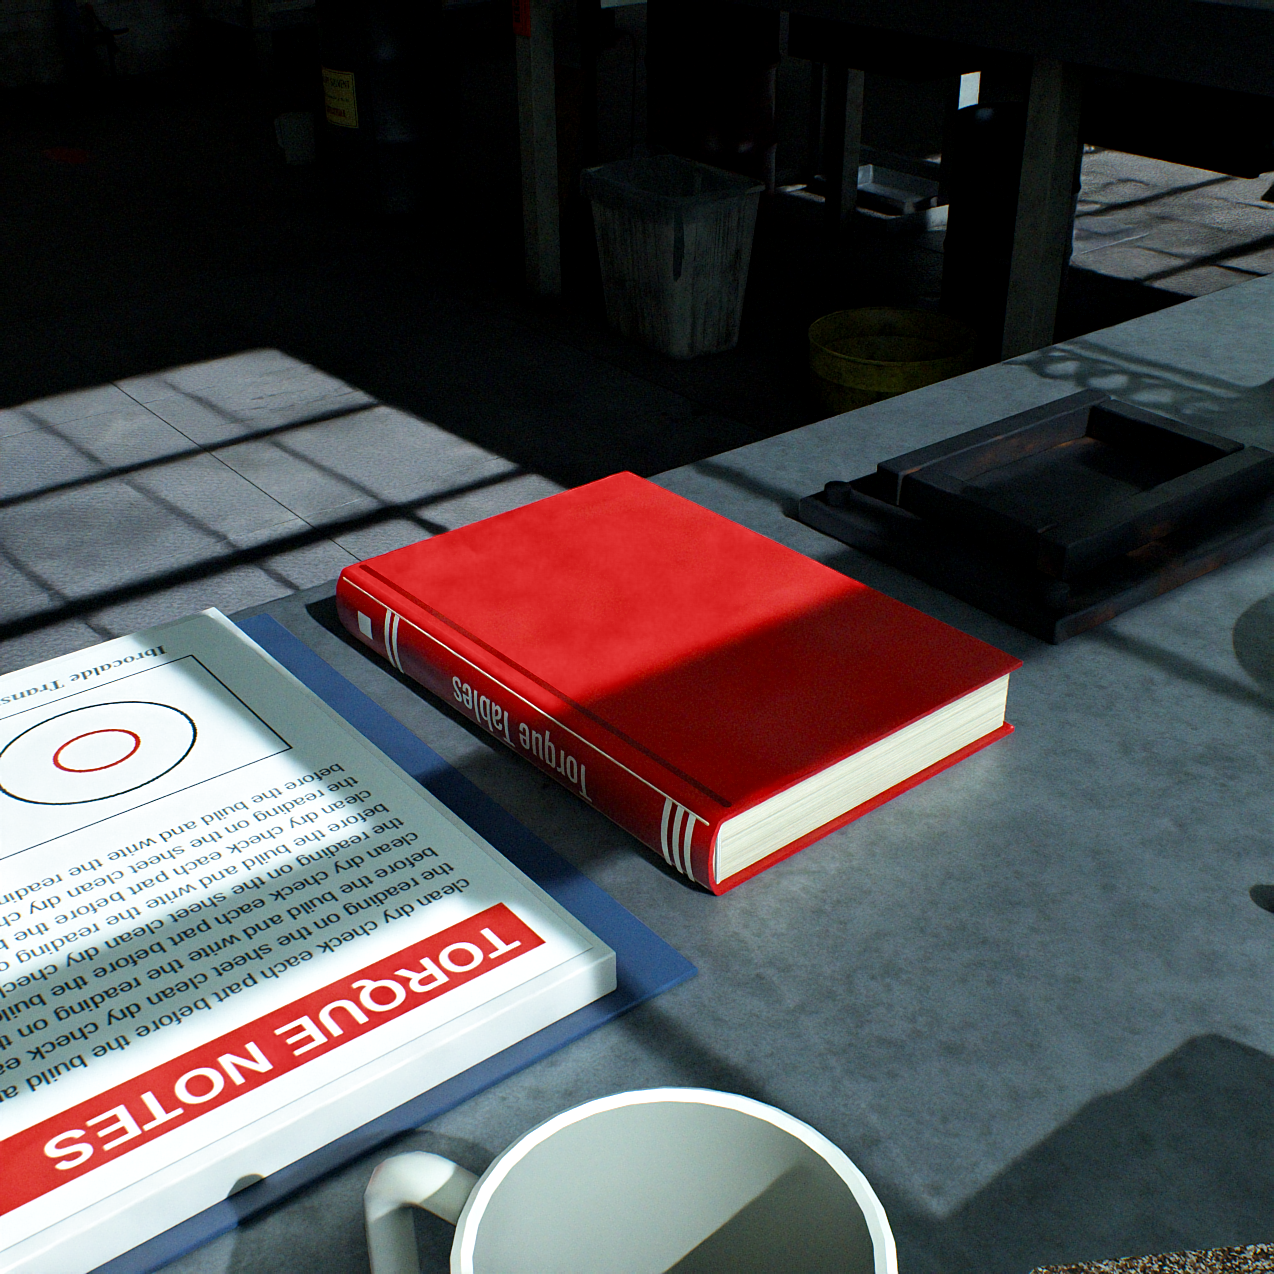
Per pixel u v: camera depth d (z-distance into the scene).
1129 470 0.808
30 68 6.408
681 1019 0.485
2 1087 0.438
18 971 0.479
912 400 0.925
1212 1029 0.480
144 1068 0.444
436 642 0.628
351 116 4.552
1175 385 0.943
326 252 4.393
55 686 0.621
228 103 6.132
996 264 3.731
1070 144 2.646
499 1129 0.448
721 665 0.604
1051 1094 0.458
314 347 3.724
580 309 3.952
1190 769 0.599
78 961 0.482
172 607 2.630
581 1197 0.334
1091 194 4.873
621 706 0.580
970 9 2.585
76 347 3.735
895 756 0.579
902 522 0.757
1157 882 0.541
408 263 4.298
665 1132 0.332
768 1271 0.342
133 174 5.171
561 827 0.570
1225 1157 0.437
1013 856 0.554
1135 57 2.376
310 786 0.561
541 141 3.726
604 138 5.573
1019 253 2.746
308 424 3.314
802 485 0.824
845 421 0.898
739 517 0.791
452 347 3.717
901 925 0.522
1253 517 0.759
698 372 3.564
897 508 0.771
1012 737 0.618
